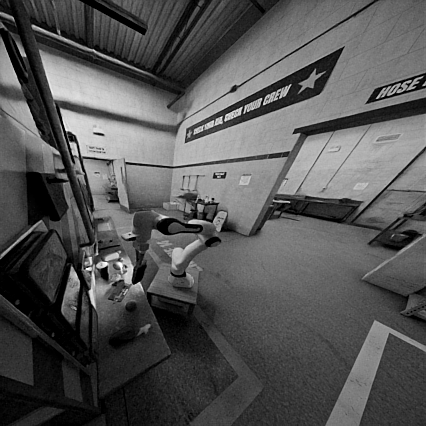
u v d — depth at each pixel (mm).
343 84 1543
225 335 1020
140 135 4107
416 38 1180
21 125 340
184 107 3893
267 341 993
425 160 3293
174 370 820
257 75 2229
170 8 2213
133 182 4766
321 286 1567
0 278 154
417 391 778
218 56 2733
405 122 3404
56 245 285
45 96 383
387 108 1350
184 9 2193
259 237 2932
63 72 2885
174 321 1105
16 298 170
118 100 3486
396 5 1221
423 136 3258
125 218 3882
